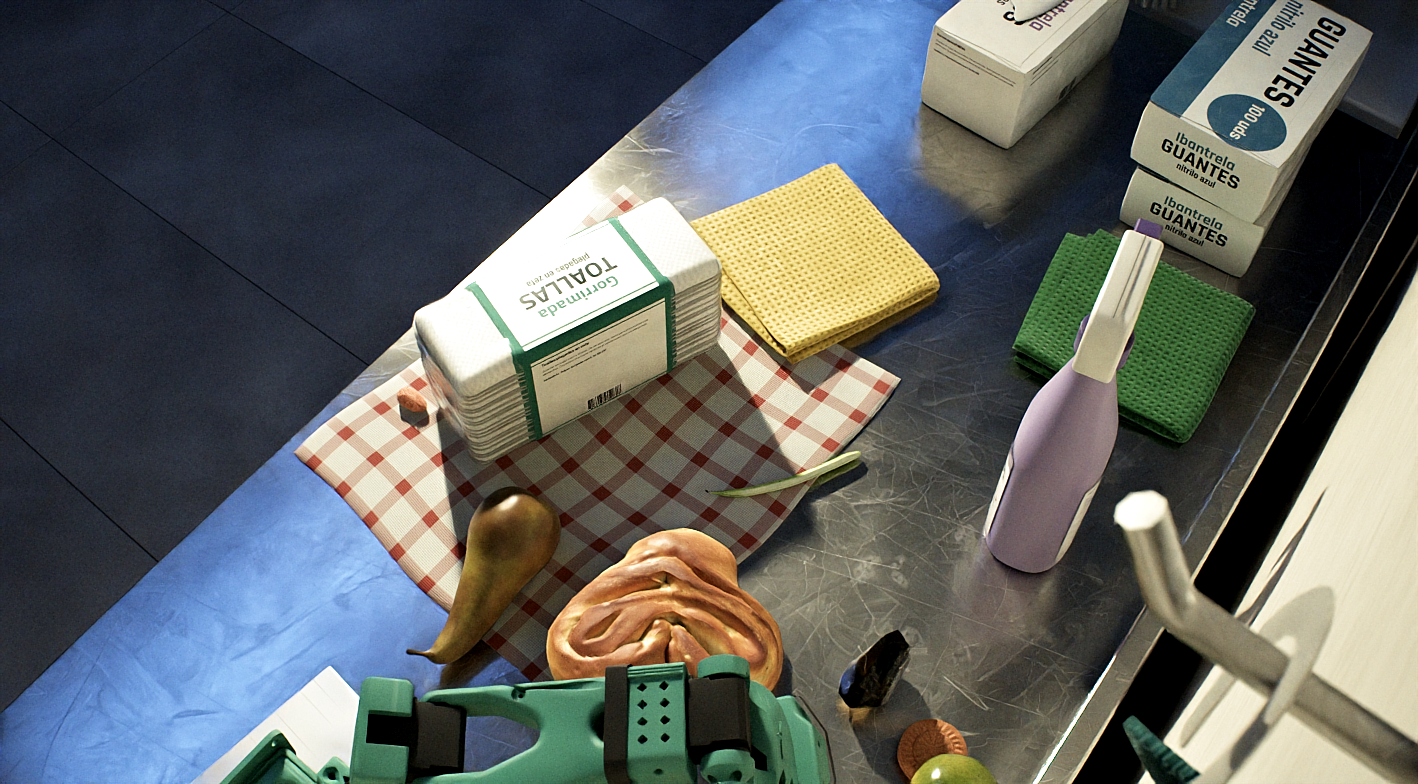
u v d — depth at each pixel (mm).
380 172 2376
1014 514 886
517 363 912
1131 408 1002
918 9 1290
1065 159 1172
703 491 972
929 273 1078
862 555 944
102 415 2068
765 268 1079
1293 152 1005
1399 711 258
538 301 936
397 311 2192
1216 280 1093
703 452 992
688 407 1015
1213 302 1063
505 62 2546
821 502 968
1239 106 1029
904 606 921
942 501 969
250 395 2093
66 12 2656
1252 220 1038
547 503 913
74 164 2394
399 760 589
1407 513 396
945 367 1039
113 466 2013
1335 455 808
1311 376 2029
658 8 2641
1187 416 998
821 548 947
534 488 973
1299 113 1027
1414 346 685
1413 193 2263
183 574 929
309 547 944
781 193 1126
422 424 1004
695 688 596
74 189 2357
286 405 2082
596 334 934
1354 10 1355
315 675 887
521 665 892
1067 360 1025
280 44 2583
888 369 1037
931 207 1136
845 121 1196
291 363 2129
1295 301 1081
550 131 2436
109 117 2467
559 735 598
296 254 2263
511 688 615
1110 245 1097
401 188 2353
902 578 933
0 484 1992
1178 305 1062
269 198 2340
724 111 1203
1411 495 408
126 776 842
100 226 2303
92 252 2268
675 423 1006
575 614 869
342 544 945
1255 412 1016
